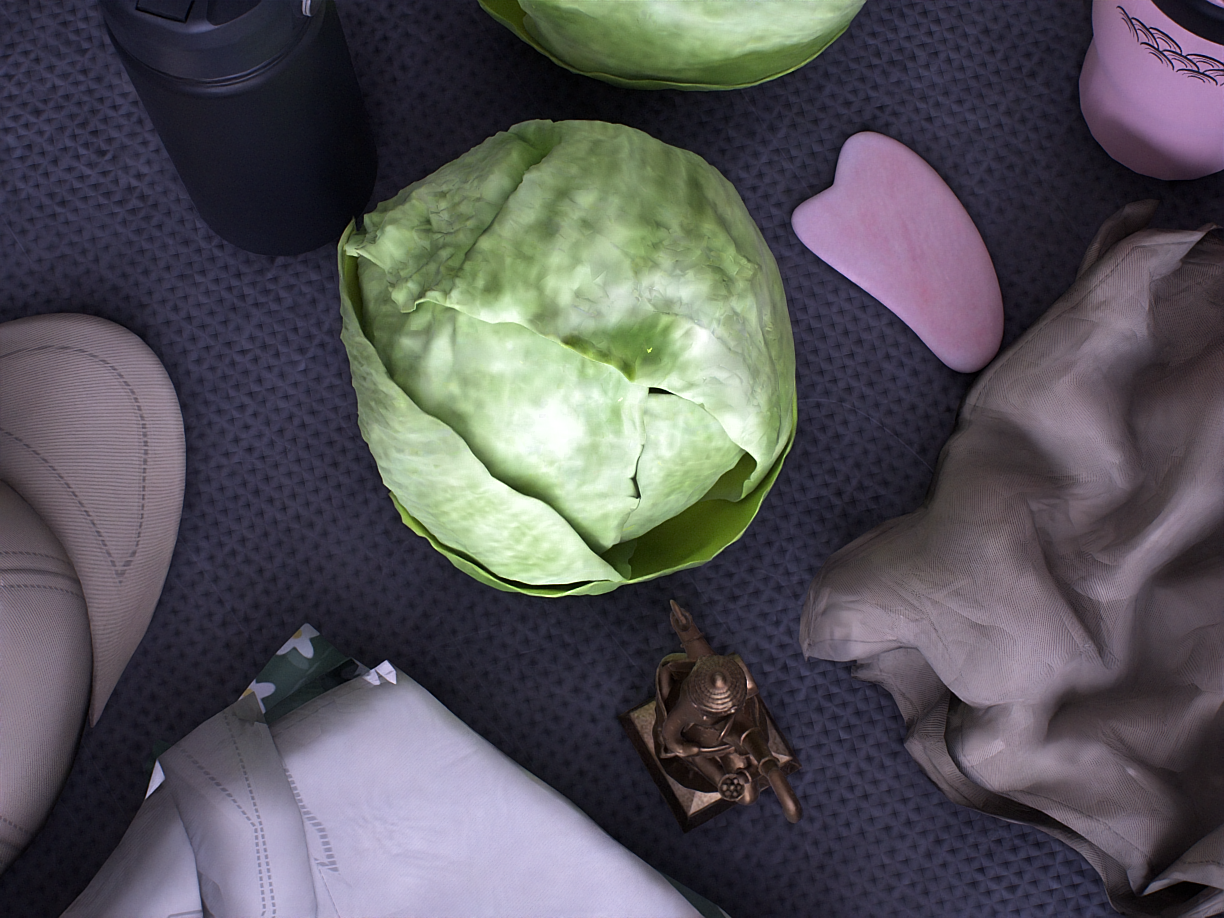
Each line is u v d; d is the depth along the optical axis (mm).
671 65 967
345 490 1008
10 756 929
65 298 1029
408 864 909
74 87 1049
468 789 914
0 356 1007
